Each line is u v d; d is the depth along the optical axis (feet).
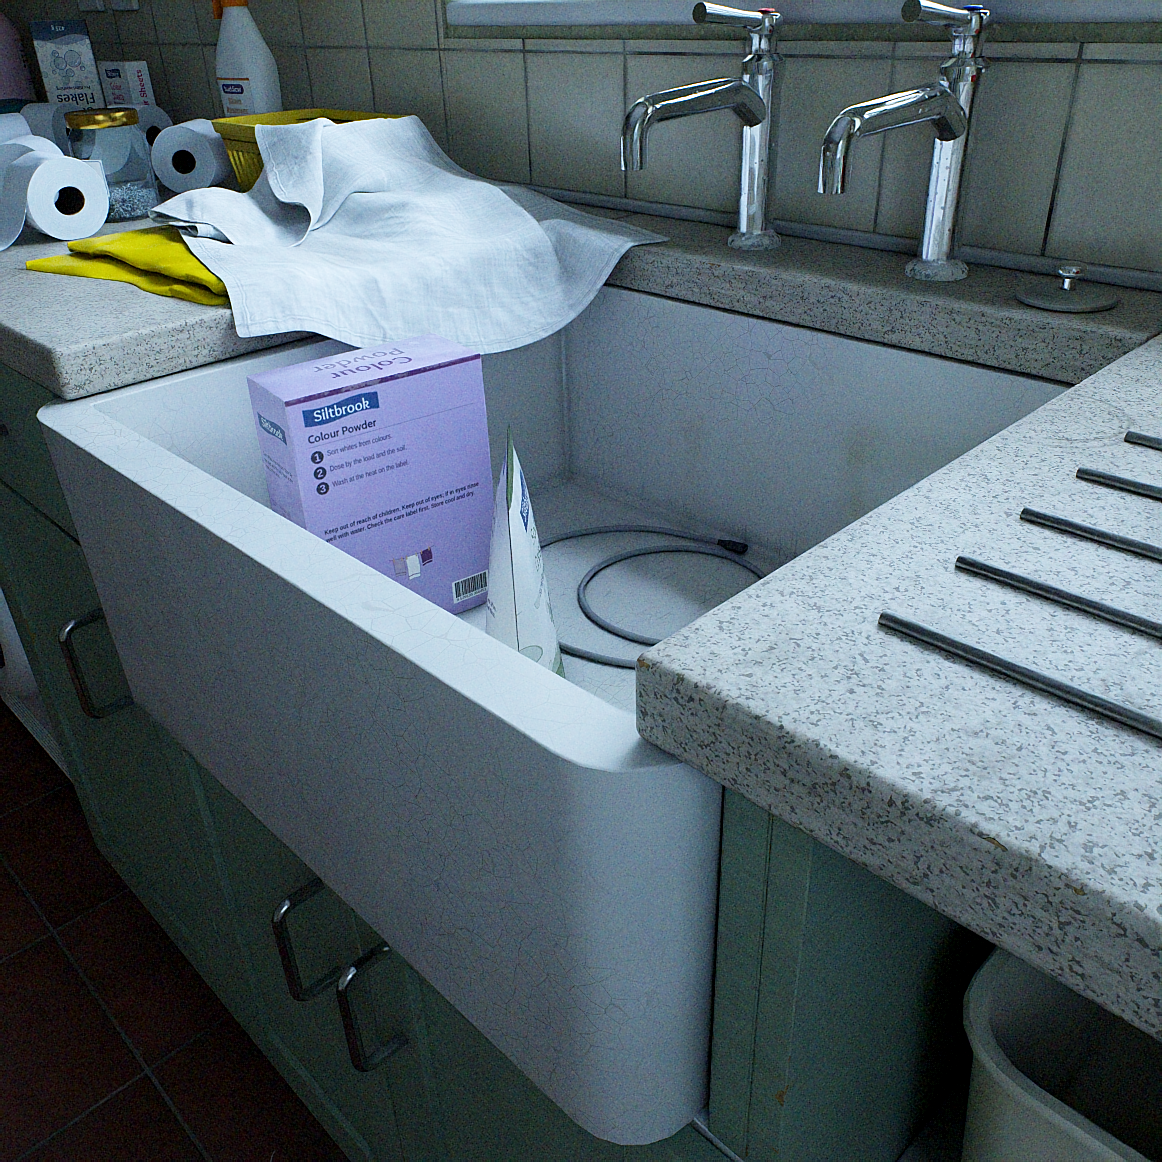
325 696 1.724
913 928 1.643
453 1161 2.612
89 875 4.934
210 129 4.198
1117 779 0.991
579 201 3.695
